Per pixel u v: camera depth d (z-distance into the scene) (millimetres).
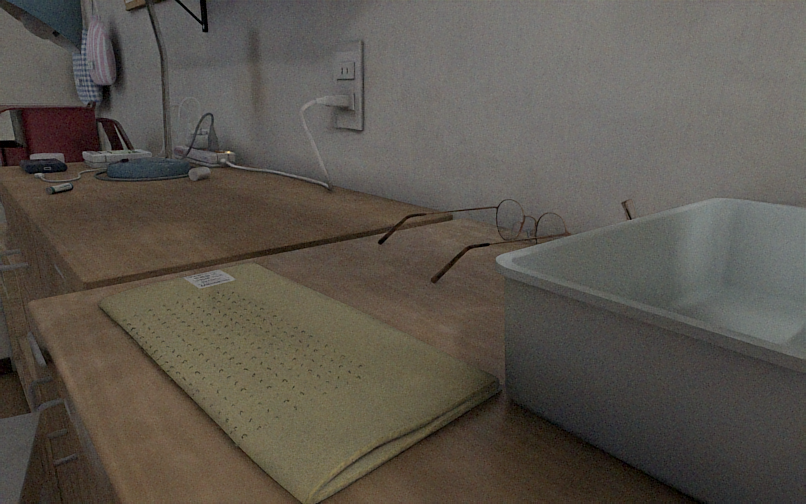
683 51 464
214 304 380
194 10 1237
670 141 485
